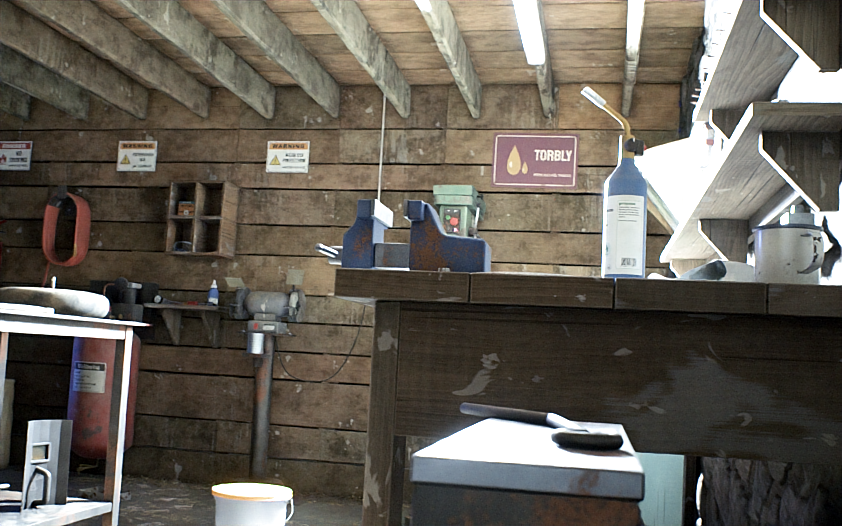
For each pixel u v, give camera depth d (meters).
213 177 5.188
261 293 4.719
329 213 5.019
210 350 5.077
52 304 2.832
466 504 0.351
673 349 1.136
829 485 1.581
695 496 3.572
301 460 4.911
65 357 5.265
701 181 3.439
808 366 1.100
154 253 5.215
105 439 4.746
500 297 1.158
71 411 4.786
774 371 1.107
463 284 1.169
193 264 5.158
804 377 1.099
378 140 5.003
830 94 1.472
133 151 5.309
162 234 5.220
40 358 5.299
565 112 4.798
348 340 4.920
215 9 4.052
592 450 0.413
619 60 4.429
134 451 5.114
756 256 1.166
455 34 3.999
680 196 3.523
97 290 5.110
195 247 4.973
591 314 1.162
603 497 0.341
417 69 4.760
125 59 4.283
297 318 4.675
